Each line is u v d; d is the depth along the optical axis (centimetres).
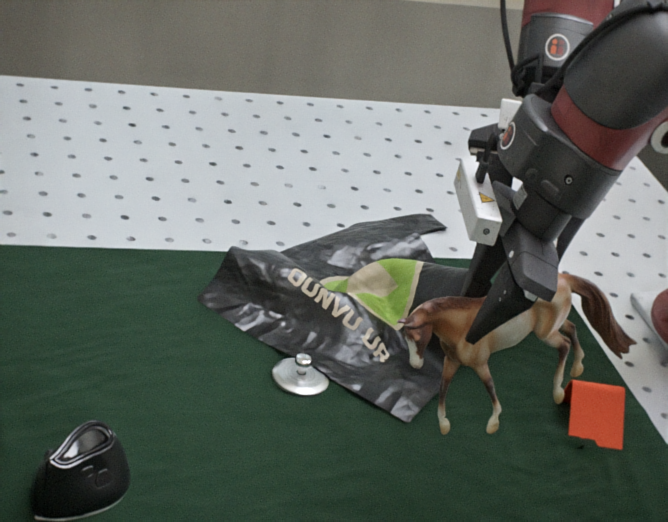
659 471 178.3
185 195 211.9
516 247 139.9
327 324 186.9
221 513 157.1
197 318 186.5
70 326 179.9
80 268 190.9
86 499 151.5
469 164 144.5
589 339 200.1
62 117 224.3
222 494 159.6
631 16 133.2
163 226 203.6
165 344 180.5
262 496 160.6
